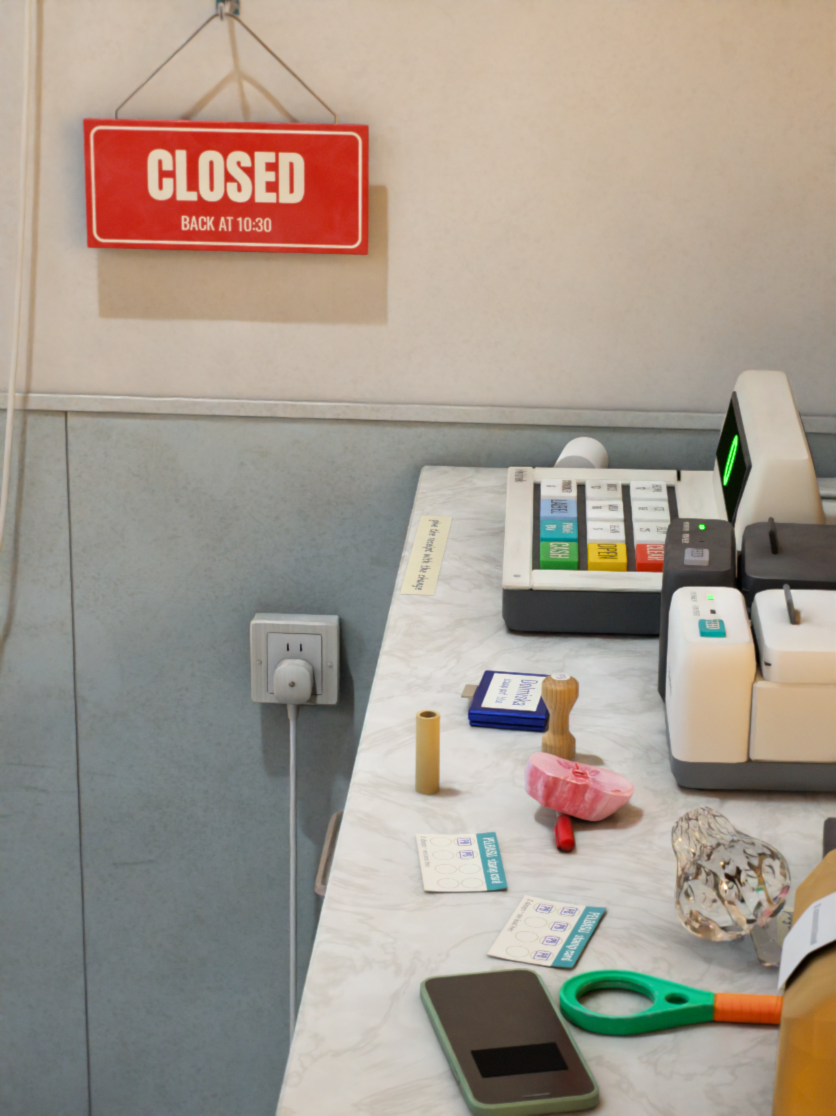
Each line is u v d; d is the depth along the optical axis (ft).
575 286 8.559
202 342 8.700
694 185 8.430
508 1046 5.307
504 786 6.489
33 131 8.513
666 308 8.563
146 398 8.755
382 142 8.451
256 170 8.409
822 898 4.932
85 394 8.783
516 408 8.685
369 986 5.586
